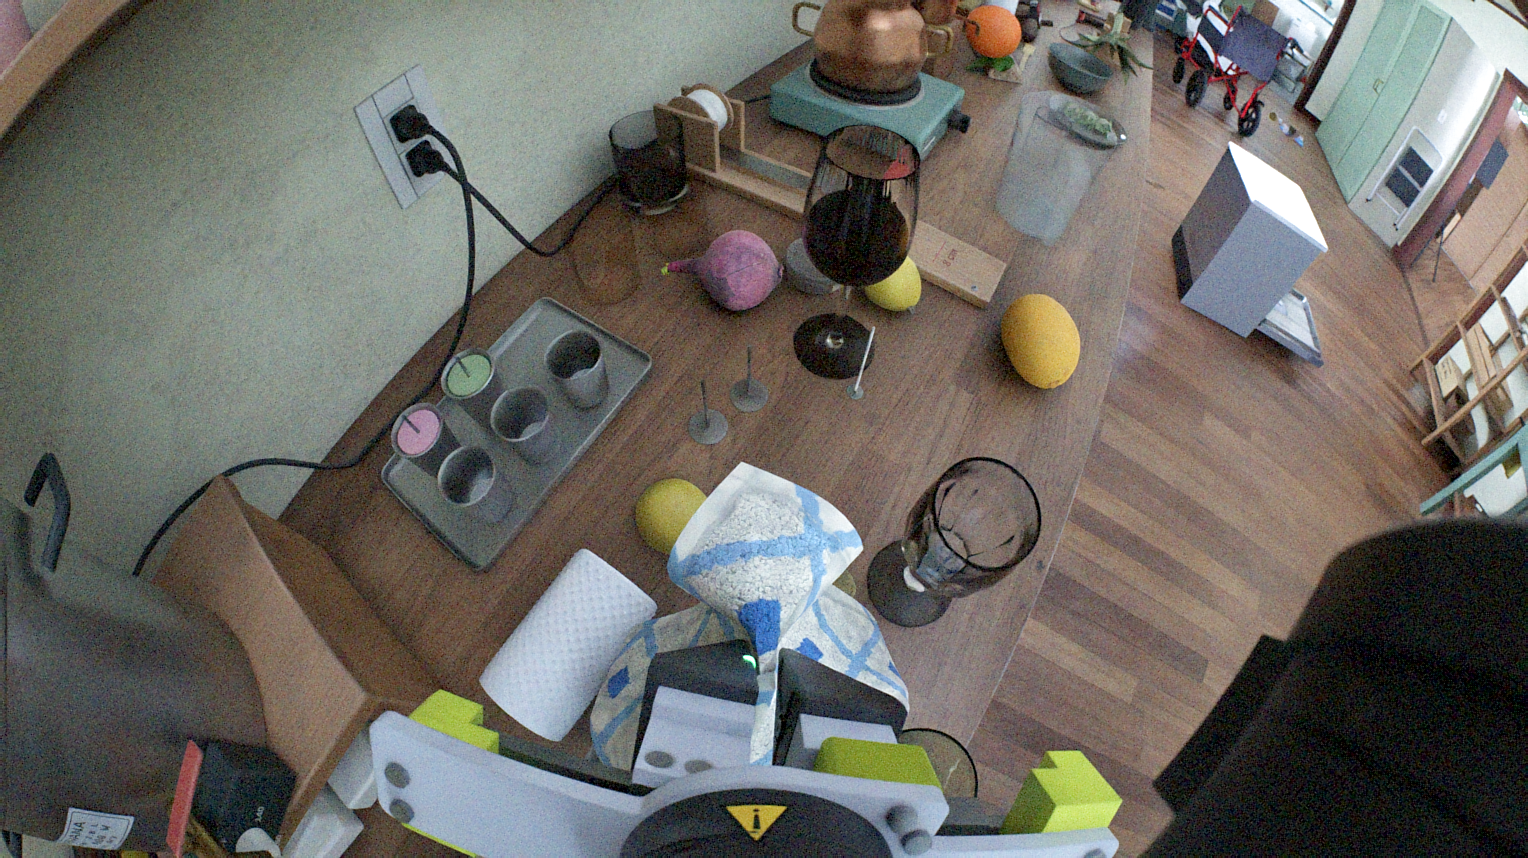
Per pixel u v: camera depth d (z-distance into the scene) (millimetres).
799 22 812
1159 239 1974
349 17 275
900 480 461
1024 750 1094
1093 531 1361
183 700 157
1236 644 1170
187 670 171
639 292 557
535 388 435
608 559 426
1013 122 749
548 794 85
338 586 367
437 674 373
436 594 405
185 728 150
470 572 416
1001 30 731
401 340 501
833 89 634
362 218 392
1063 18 1066
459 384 441
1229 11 3009
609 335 518
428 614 397
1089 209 651
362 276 422
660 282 563
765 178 618
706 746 107
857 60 583
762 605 168
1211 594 1251
